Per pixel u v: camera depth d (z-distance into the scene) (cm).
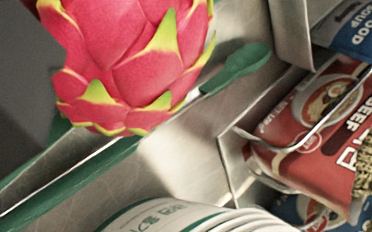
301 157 54.2
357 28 54.0
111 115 35.8
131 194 50.7
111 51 34.2
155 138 50.4
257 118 57.9
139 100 35.7
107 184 48.6
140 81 34.9
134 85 35.0
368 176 52.8
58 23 34.4
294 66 59.1
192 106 52.0
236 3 51.4
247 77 55.5
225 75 51.4
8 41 5.3
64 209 46.5
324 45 54.4
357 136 53.8
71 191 43.8
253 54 53.4
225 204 59.7
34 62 5.5
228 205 60.1
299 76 60.1
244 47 53.4
